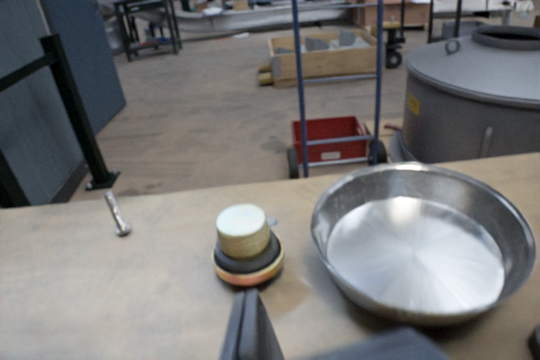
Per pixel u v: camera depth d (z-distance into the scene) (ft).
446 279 0.741
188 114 9.589
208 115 9.363
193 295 0.835
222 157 7.393
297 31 4.518
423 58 5.069
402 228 0.894
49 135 6.199
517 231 0.734
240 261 0.787
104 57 9.624
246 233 0.751
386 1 14.285
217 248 0.829
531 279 0.746
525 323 0.660
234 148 7.664
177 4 38.307
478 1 16.934
